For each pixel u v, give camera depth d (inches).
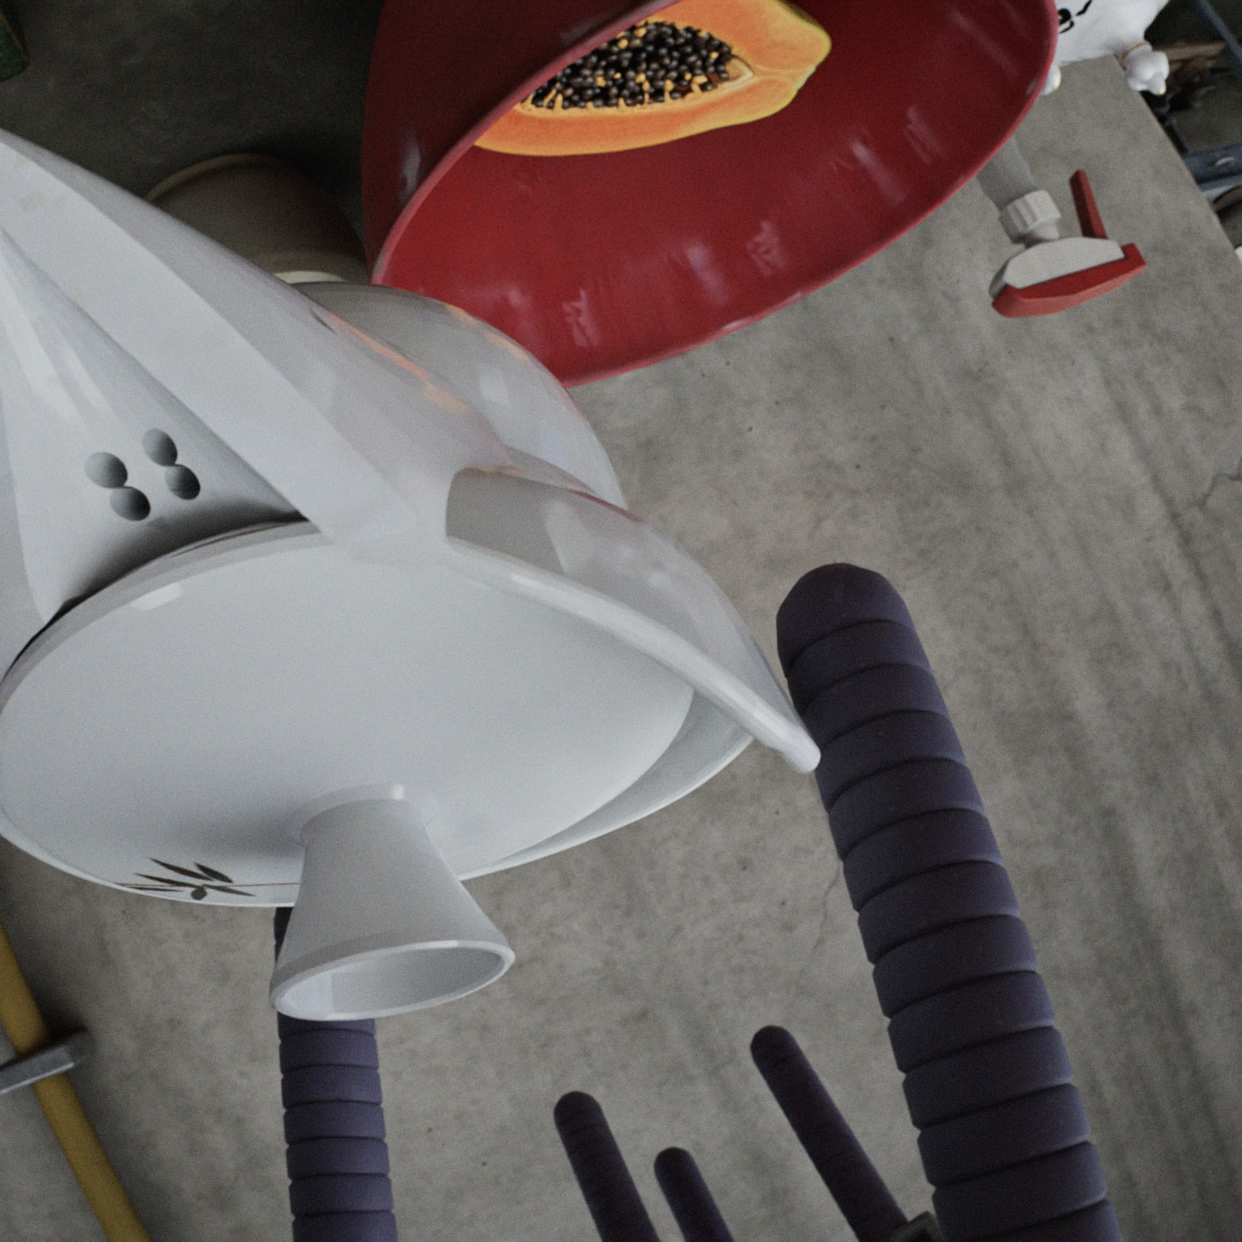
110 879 4.72
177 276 2.57
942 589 22.73
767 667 3.76
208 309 2.62
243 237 15.12
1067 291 19.65
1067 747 22.63
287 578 3.22
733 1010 20.26
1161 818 22.79
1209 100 110.92
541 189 18.18
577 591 3.05
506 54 9.52
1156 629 23.66
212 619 3.25
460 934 3.74
